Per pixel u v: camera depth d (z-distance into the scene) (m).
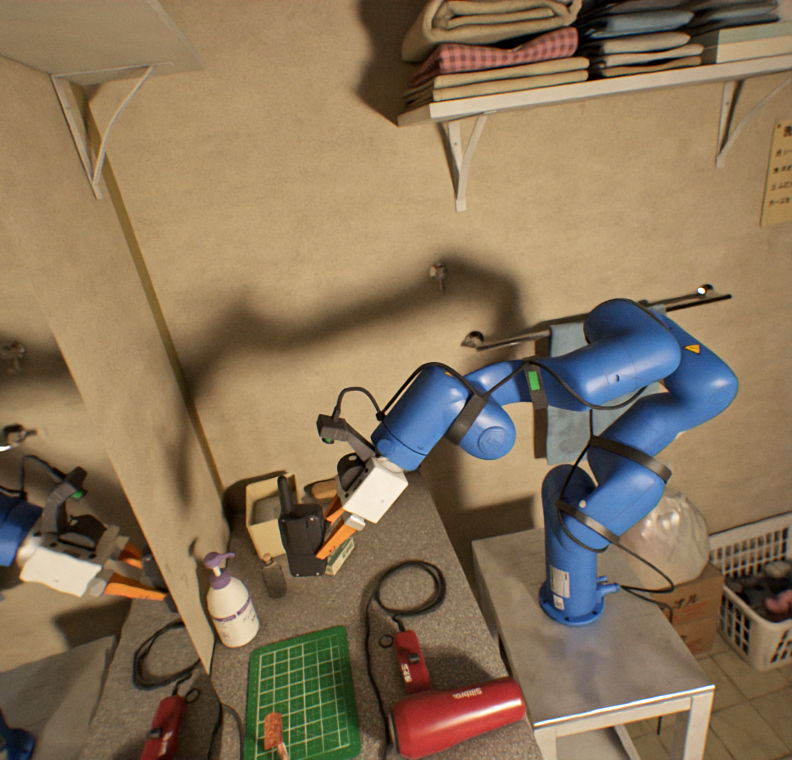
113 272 0.899
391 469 0.675
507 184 1.182
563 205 1.229
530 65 0.859
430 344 1.296
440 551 1.131
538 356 1.376
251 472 1.330
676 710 0.877
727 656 1.652
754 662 1.584
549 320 1.341
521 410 1.432
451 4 0.818
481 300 1.279
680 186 1.273
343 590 1.067
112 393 0.789
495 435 0.658
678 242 1.332
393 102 1.067
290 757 0.780
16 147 0.664
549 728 0.852
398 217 1.159
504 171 1.169
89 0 0.515
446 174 1.145
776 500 1.805
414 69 1.051
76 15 0.554
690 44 0.910
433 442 0.668
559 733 0.864
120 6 0.546
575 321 1.287
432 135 1.107
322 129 1.058
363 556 1.148
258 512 1.249
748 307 1.459
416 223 1.172
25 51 0.661
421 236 1.186
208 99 0.997
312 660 0.925
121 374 0.838
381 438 0.665
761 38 0.914
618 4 0.878
